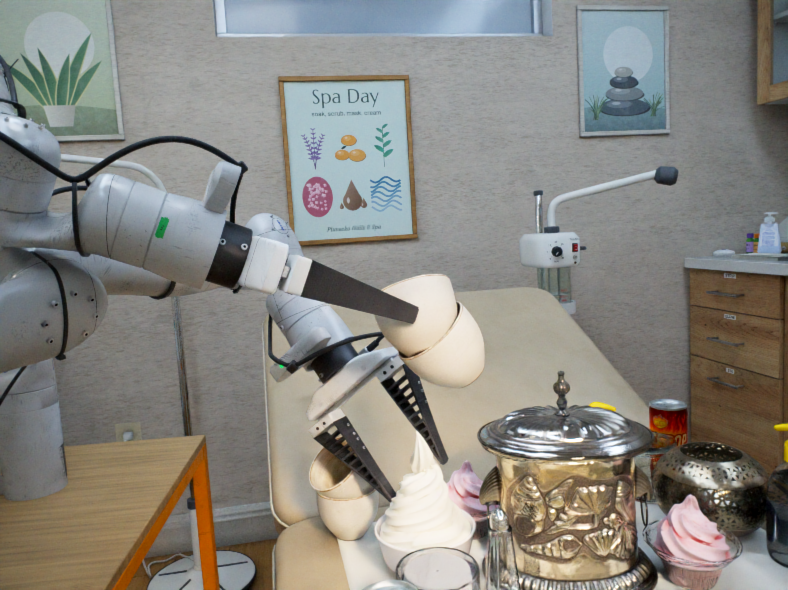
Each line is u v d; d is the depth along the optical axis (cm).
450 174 227.6
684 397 255.5
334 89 216.1
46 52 197.7
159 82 205.5
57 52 198.3
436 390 118.1
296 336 77.4
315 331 72.1
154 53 204.4
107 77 201.8
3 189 47.6
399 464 101.3
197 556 195.4
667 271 248.6
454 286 231.8
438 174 226.7
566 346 132.0
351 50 216.6
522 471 68.4
